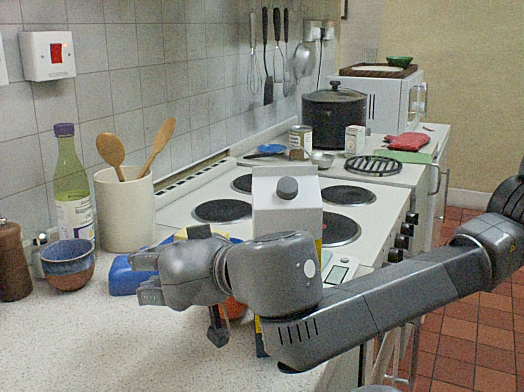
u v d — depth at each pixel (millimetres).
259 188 626
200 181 1366
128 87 1116
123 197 928
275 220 611
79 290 828
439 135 2176
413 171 1488
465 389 1814
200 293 555
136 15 1115
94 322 740
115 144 855
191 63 1339
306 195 622
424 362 1958
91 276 842
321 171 1488
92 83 1013
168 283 551
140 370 638
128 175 1031
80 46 974
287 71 1811
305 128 1592
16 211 878
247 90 1667
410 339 2101
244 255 490
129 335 709
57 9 913
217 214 1155
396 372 1488
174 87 1279
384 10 3483
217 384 614
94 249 840
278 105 1928
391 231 1119
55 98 931
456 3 3282
